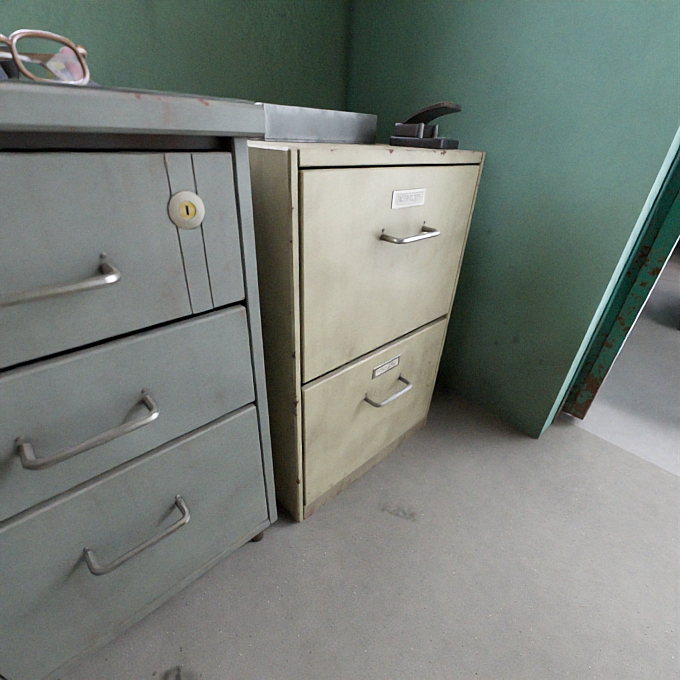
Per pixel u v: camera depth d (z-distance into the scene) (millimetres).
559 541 755
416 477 883
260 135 348
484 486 869
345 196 478
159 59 751
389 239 550
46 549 386
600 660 579
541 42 715
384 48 957
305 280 490
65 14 629
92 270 312
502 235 900
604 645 597
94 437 339
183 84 799
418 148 611
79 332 324
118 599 489
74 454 327
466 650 584
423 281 704
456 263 767
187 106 293
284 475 727
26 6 590
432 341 841
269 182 441
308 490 726
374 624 611
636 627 622
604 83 668
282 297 507
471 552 727
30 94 229
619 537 768
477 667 566
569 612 639
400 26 907
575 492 864
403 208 571
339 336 592
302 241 461
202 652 565
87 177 283
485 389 1088
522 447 986
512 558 719
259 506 631
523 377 986
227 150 362
